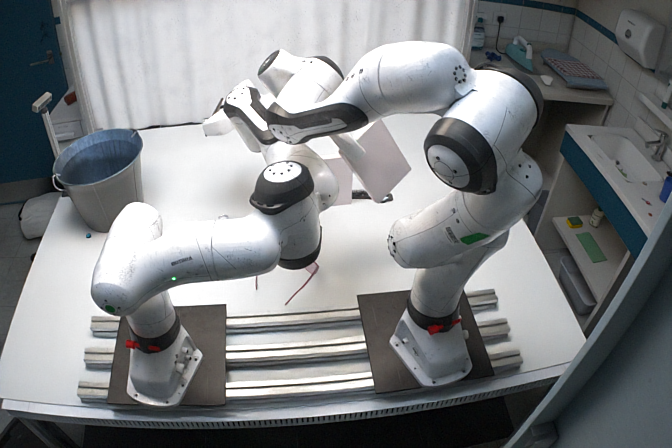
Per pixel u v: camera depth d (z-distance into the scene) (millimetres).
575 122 2675
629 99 2131
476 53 2553
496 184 634
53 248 1387
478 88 609
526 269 1369
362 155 1022
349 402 1052
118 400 964
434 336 1020
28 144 2581
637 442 401
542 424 596
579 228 2391
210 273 807
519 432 625
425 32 1834
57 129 2076
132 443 1500
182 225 828
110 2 1547
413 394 1067
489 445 1752
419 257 857
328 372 1110
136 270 774
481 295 1249
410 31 1805
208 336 1121
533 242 1458
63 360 1077
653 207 1613
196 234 804
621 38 1912
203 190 1624
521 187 632
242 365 1107
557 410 573
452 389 1074
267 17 1716
